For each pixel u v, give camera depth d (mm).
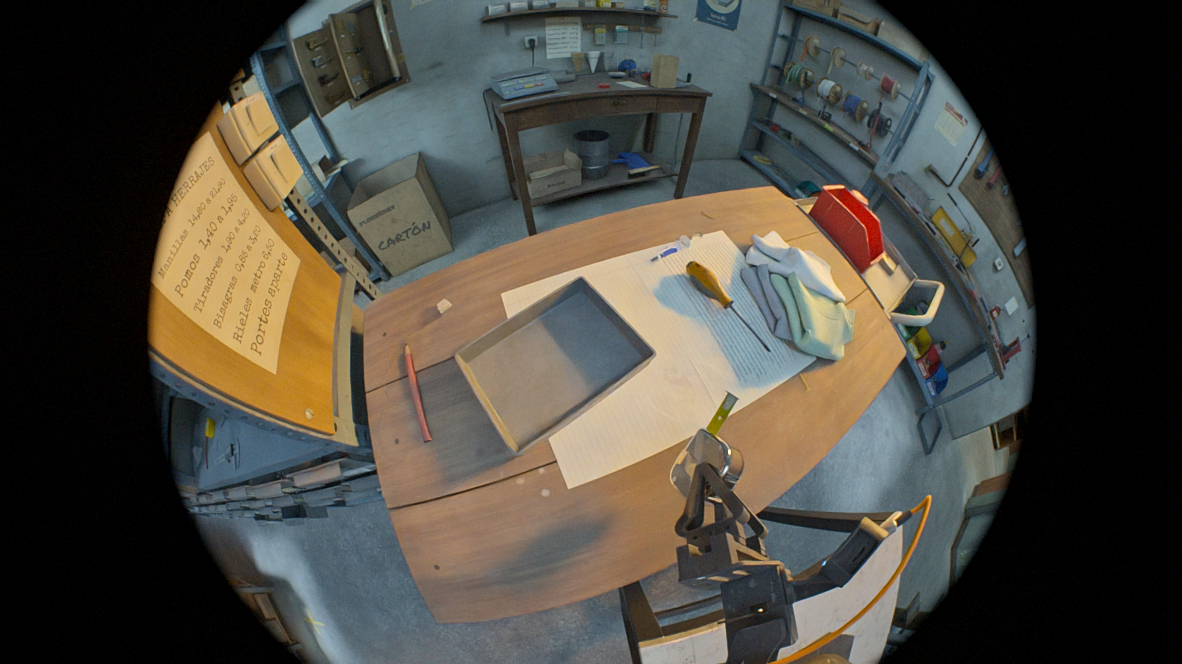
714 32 1065
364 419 410
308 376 248
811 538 868
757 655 67
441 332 392
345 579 706
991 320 453
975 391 698
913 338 1119
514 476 322
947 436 933
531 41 933
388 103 929
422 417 326
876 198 1322
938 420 995
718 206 530
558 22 890
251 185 142
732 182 2093
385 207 1178
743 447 314
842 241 537
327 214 1246
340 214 1051
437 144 1321
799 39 924
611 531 273
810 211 595
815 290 371
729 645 89
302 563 661
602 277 434
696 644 172
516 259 454
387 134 1088
